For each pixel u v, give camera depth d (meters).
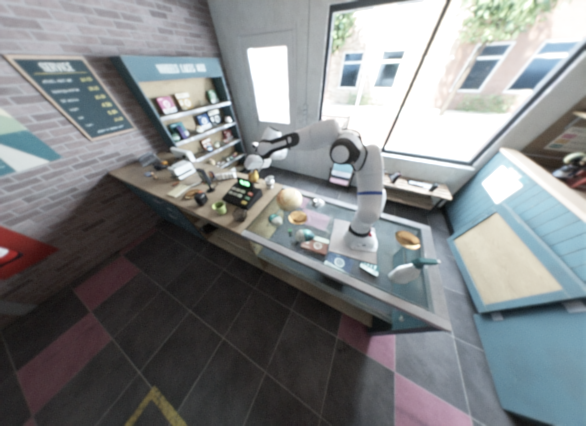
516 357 1.062
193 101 2.284
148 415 1.060
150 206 2.149
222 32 2.241
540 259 1.060
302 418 1.036
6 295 1.406
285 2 1.753
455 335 1.332
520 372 1.020
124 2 1.484
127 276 1.781
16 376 1.211
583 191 1.368
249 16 1.980
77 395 1.133
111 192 1.813
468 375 1.161
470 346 1.279
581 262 0.937
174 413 1.063
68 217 1.585
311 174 3.287
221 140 2.934
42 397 1.129
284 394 1.114
